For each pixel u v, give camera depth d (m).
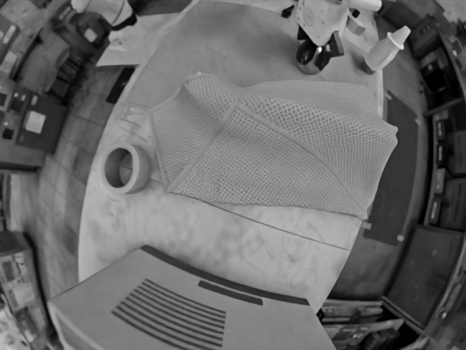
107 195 0.310
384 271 1.181
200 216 0.308
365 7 0.103
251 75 0.322
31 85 0.698
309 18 0.201
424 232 0.988
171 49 0.328
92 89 1.286
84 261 0.300
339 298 1.173
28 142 0.825
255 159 0.298
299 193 0.300
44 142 1.061
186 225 0.307
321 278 0.301
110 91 1.279
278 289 0.300
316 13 0.176
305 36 0.292
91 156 1.245
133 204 0.309
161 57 0.327
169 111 0.315
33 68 0.616
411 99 1.284
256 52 0.326
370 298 1.165
